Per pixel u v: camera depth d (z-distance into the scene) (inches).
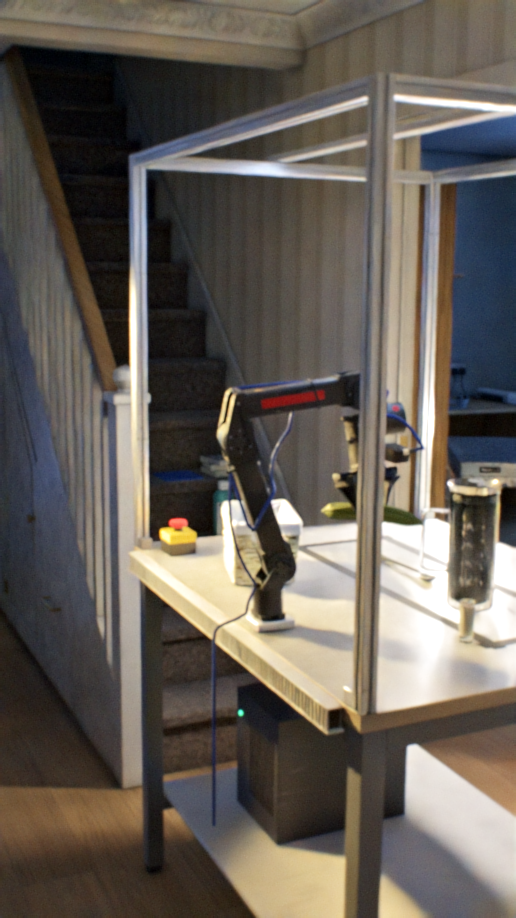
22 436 165.27
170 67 187.66
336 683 68.42
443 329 144.21
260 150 155.79
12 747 136.62
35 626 164.67
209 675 139.86
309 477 148.18
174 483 151.23
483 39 106.15
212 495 154.88
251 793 101.06
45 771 130.07
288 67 143.42
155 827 107.03
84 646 138.15
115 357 172.02
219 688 136.79
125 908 101.74
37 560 161.14
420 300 141.87
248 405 75.73
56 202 141.14
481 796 105.96
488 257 290.73
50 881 106.17
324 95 62.44
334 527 111.38
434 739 66.56
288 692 69.87
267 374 158.67
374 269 58.73
